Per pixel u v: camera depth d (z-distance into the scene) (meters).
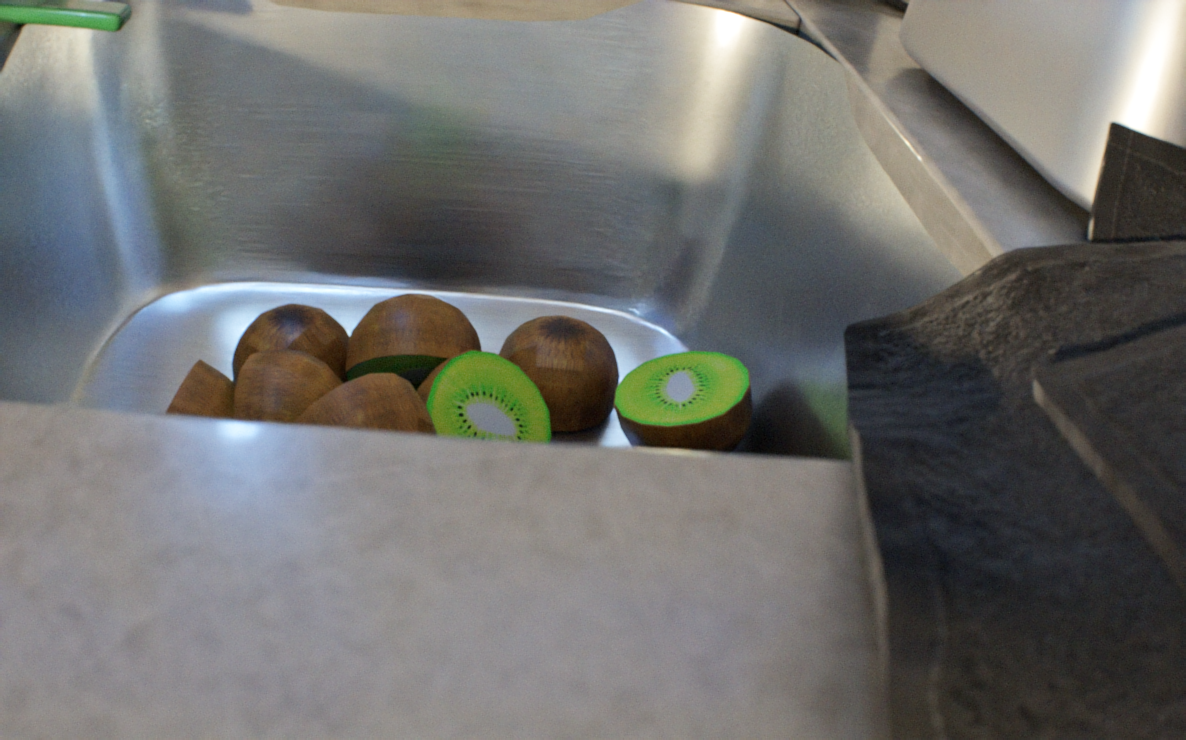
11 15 0.296
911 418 0.169
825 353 0.332
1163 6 0.201
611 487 0.139
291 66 0.394
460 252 0.448
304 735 0.100
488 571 0.124
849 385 0.207
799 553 0.133
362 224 0.438
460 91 0.407
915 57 0.337
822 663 0.117
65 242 0.365
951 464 0.144
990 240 0.229
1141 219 0.220
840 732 0.109
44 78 0.328
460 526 0.129
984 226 0.235
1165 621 0.098
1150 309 0.181
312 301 0.442
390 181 0.429
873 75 0.331
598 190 0.436
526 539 0.129
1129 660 0.094
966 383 0.190
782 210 0.388
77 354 0.372
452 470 0.138
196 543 0.120
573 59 0.401
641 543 0.131
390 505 0.131
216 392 0.312
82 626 0.106
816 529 0.137
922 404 0.182
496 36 0.393
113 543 0.117
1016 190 0.262
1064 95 0.242
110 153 0.383
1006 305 0.206
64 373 0.360
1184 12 0.198
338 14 0.382
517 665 0.112
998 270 0.215
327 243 0.441
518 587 0.122
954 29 0.303
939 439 0.153
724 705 0.111
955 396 0.183
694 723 0.108
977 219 0.238
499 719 0.106
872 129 0.311
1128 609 0.101
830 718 0.111
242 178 0.421
